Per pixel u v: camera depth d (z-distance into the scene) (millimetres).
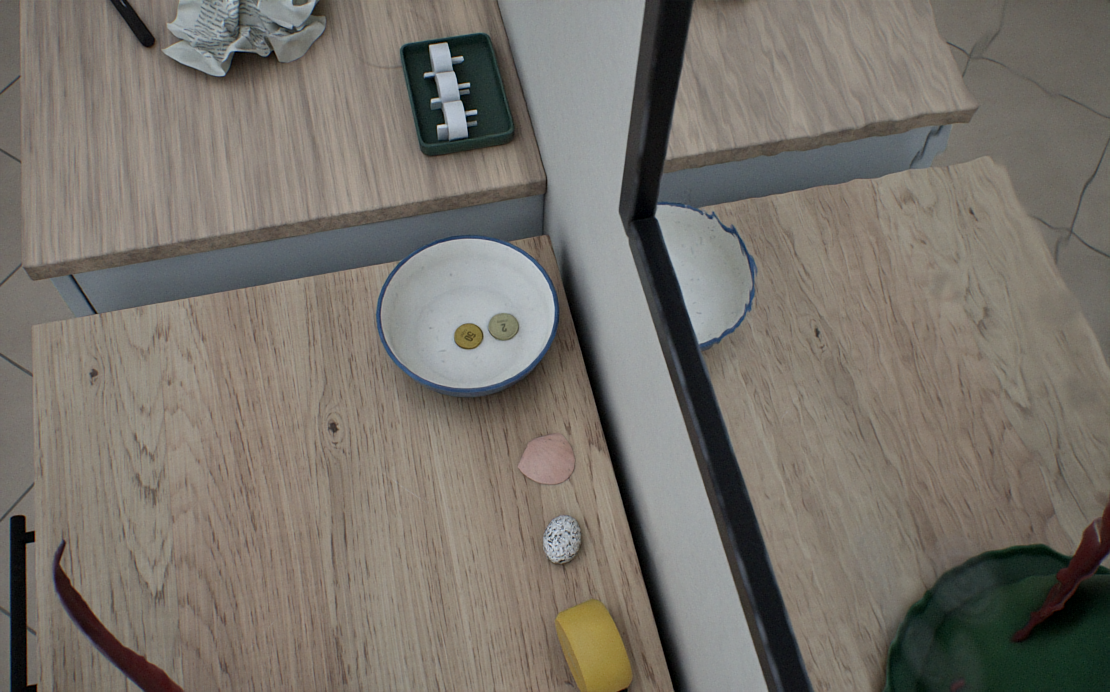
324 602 861
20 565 933
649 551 902
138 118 1078
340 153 1067
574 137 886
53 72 1102
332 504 899
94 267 1018
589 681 784
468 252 983
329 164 1060
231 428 928
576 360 970
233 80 1105
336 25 1145
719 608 701
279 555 878
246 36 1098
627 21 653
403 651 846
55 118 1075
